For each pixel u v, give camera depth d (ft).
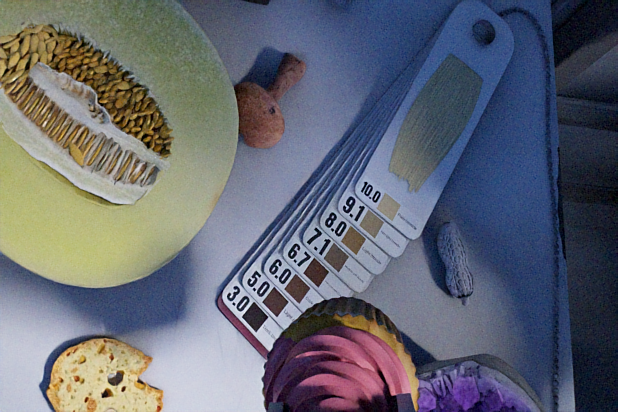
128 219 1.187
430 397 1.247
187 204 1.216
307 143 1.535
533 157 1.657
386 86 1.608
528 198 1.631
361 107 1.583
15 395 1.301
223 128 1.259
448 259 1.505
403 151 1.504
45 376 1.320
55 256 1.149
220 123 1.259
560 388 1.550
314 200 1.482
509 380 1.237
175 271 1.414
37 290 1.348
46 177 1.172
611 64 2.552
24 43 1.210
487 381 1.226
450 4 1.693
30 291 1.345
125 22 1.258
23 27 1.218
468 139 1.548
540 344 1.561
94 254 1.163
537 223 1.623
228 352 1.405
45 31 1.231
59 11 1.235
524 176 1.641
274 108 1.416
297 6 1.599
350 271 1.450
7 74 1.195
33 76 1.202
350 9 1.628
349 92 1.584
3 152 1.164
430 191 1.502
